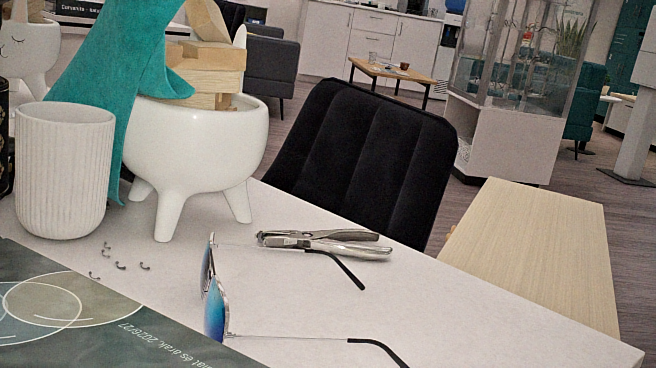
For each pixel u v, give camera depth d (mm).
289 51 4769
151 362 321
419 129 969
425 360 474
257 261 589
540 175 4054
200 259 573
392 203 979
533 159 4012
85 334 340
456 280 626
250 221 675
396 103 1044
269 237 614
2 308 358
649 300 2709
